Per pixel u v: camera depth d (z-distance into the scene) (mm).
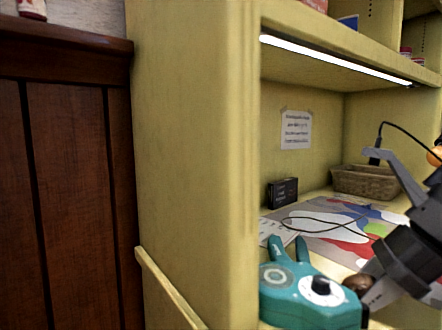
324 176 1090
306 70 651
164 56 372
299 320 325
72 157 486
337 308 307
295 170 944
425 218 325
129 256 580
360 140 1102
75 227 502
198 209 328
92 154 509
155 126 429
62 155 476
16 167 433
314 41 365
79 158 494
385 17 571
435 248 319
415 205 346
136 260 592
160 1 366
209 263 317
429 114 897
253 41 267
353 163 1136
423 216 329
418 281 305
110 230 547
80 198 502
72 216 497
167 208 418
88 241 520
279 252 463
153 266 488
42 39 374
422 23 890
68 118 476
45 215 468
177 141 362
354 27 496
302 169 974
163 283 435
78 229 506
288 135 893
